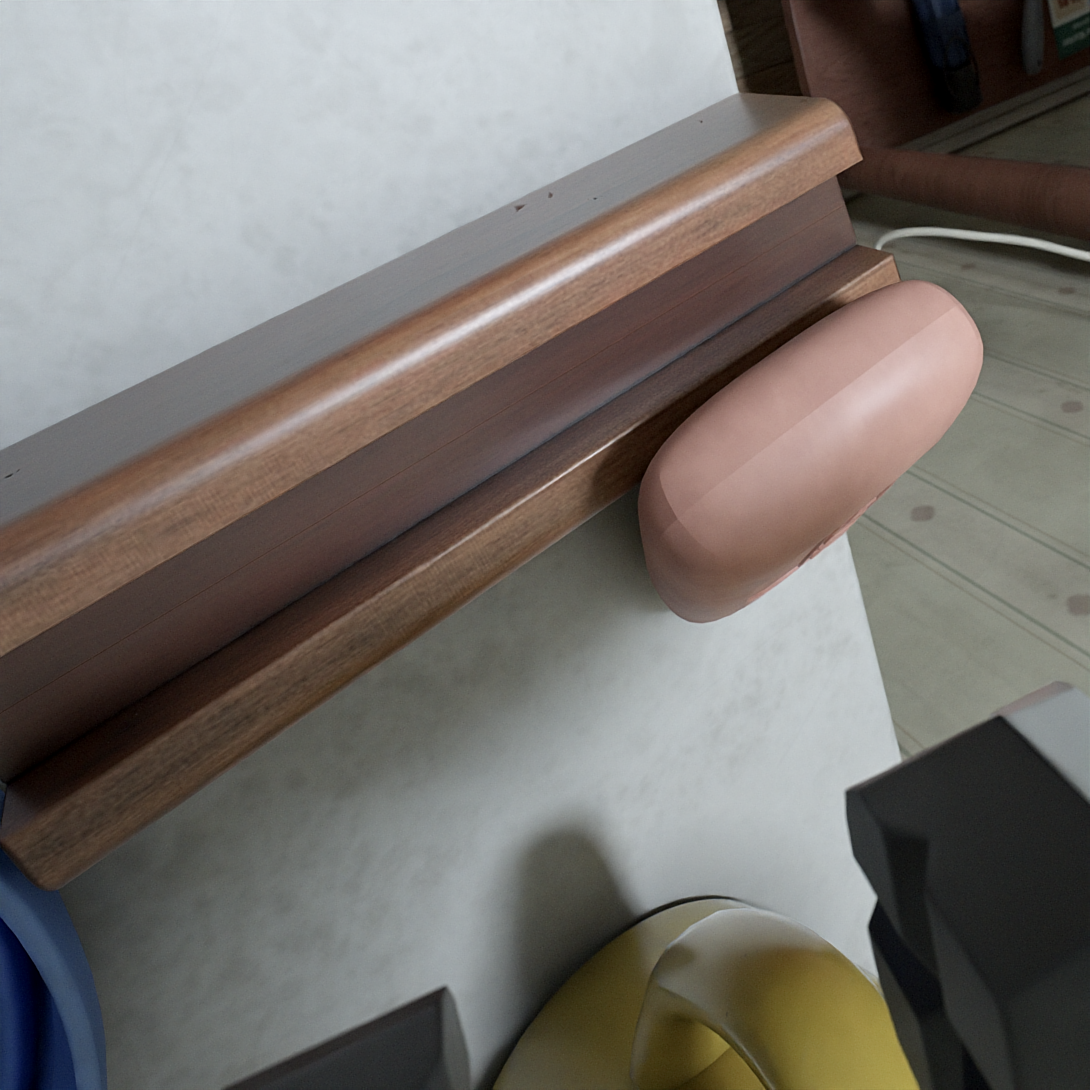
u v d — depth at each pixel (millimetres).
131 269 151
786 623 234
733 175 169
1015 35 1167
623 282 157
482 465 158
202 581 136
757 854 235
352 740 177
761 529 136
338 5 164
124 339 151
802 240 192
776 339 176
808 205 192
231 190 158
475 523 148
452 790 189
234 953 168
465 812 191
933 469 570
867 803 51
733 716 227
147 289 152
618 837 212
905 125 1076
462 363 143
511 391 160
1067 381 632
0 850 123
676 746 219
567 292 152
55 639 126
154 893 160
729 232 168
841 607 244
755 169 171
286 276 163
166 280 153
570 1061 184
